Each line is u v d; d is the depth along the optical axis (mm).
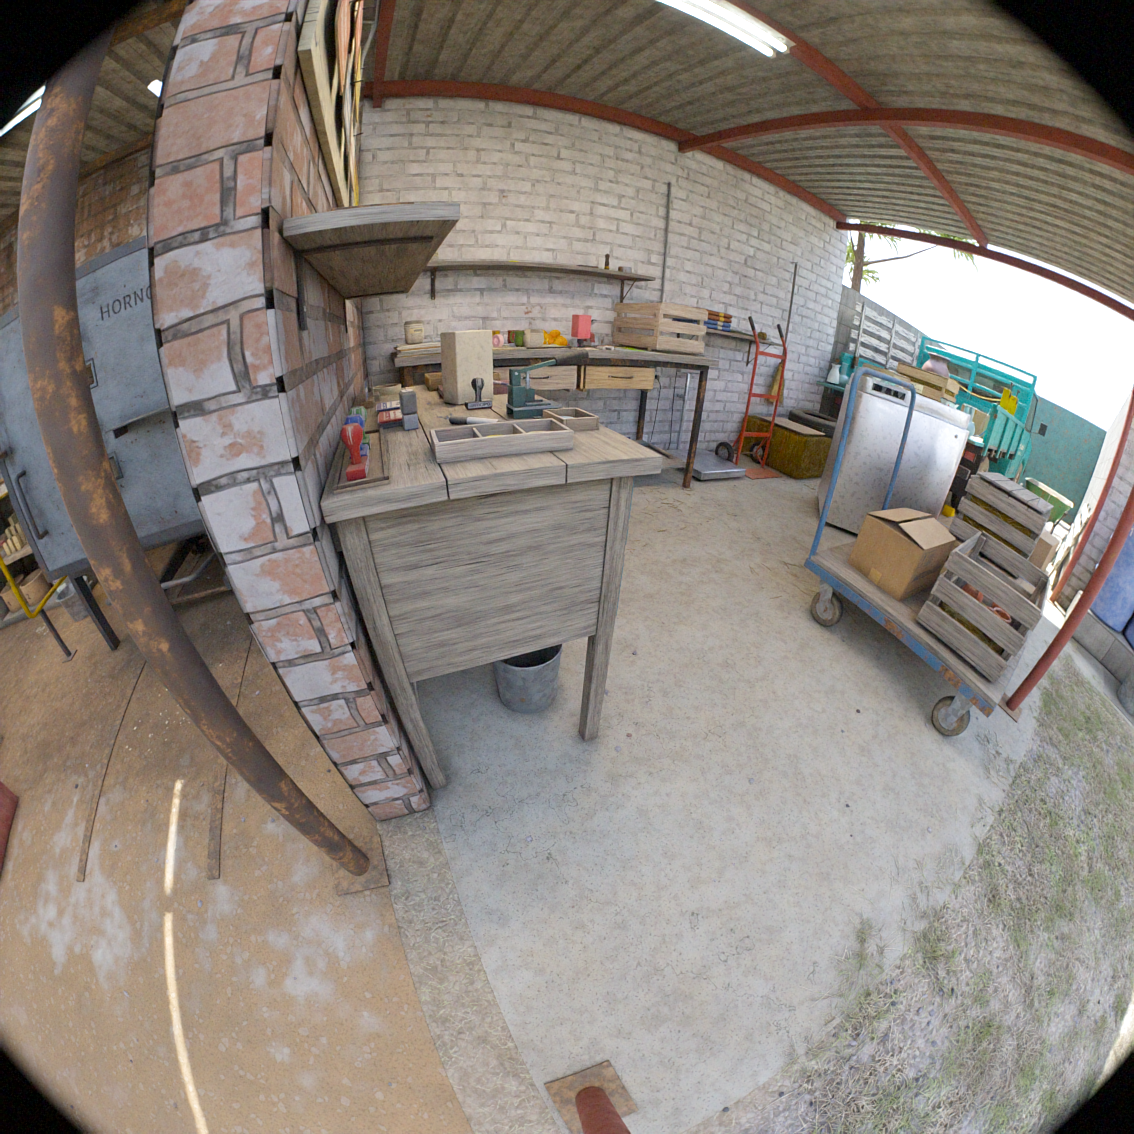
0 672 806
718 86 1005
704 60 809
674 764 1016
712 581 1730
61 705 837
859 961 530
